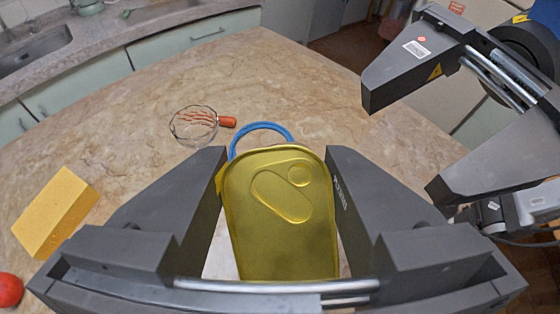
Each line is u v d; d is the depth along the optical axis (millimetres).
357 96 661
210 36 883
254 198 105
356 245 69
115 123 494
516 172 62
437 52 101
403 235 51
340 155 108
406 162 513
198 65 683
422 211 68
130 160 434
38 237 257
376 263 53
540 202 200
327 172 98
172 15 672
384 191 80
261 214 107
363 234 64
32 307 220
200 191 81
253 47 792
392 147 540
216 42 799
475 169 71
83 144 443
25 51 588
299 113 579
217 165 101
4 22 482
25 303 220
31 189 349
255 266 110
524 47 74
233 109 563
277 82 658
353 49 2635
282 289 50
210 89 607
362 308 58
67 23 646
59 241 289
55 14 665
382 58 114
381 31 2699
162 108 542
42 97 492
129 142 463
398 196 76
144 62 725
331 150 113
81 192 323
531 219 204
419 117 641
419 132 593
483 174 68
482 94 862
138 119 510
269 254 108
